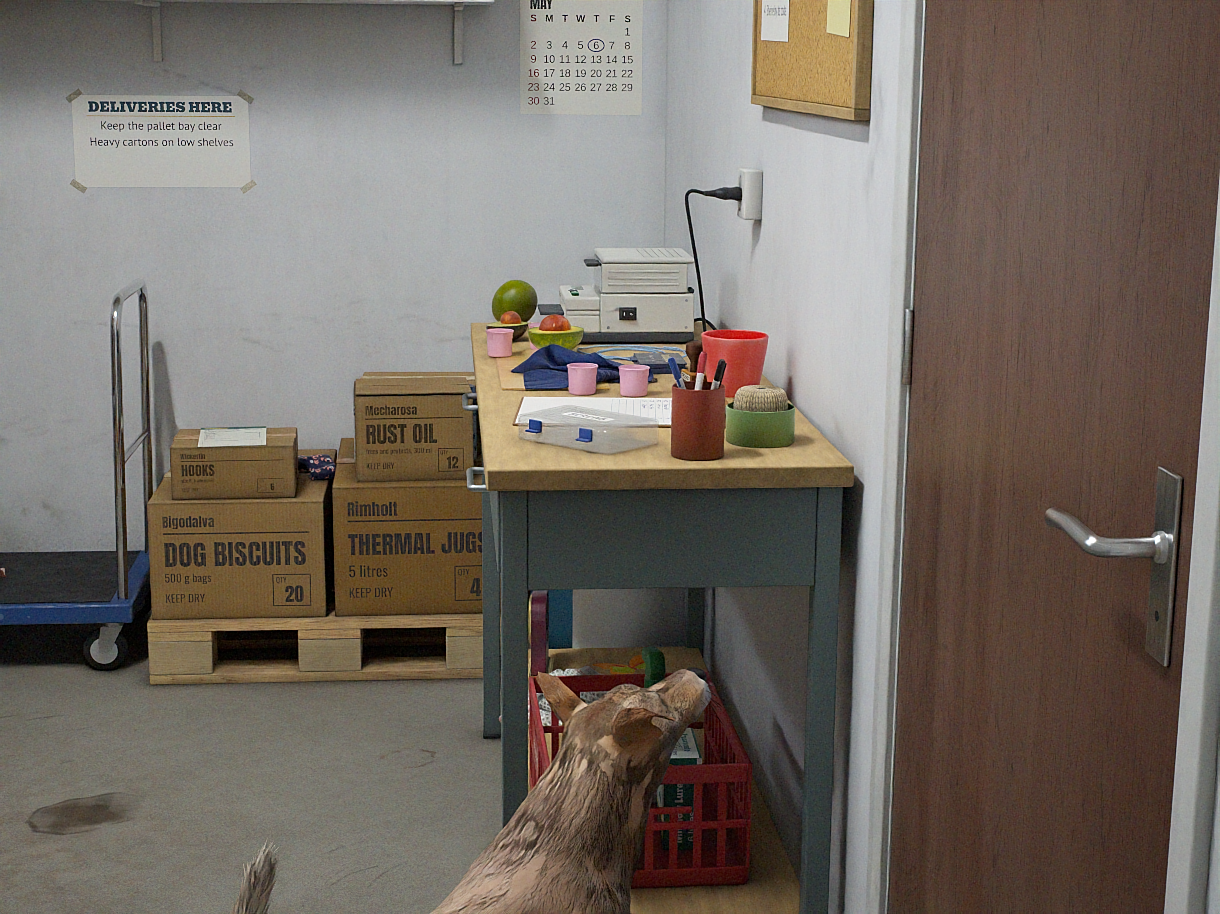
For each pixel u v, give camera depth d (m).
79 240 4.596
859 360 2.505
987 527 1.927
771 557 2.513
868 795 2.478
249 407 4.718
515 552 2.480
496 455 2.517
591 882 2.084
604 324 3.474
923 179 2.169
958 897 2.052
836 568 2.524
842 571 2.627
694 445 2.487
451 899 2.045
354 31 4.550
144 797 3.566
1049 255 1.721
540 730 2.864
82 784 3.627
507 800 2.552
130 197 4.586
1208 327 1.333
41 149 4.544
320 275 4.665
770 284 3.183
